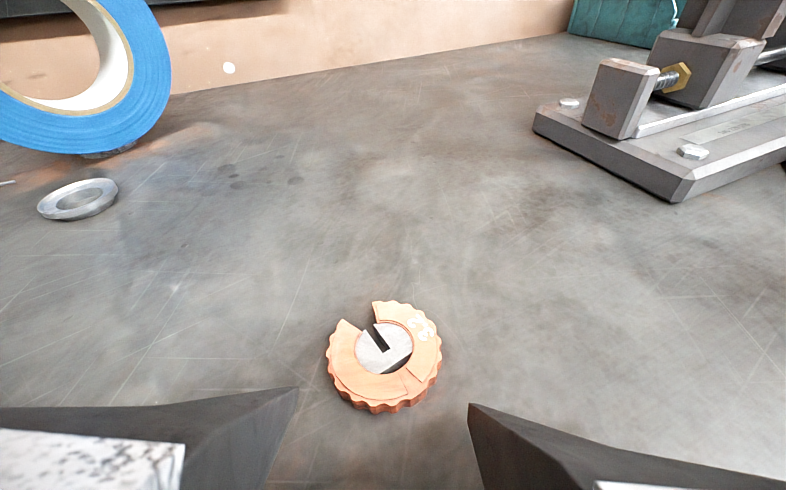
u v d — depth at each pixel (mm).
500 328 132
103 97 254
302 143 270
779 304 135
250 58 411
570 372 117
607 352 122
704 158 182
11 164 264
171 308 147
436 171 227
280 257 169
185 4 358
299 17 407
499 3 499
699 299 138
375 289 150
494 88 353
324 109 328
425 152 249
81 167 255
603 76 196
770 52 233
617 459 55
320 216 194
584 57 430
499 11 506
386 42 465
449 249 168
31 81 344
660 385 112
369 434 105
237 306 146
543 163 229
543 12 537
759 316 131
